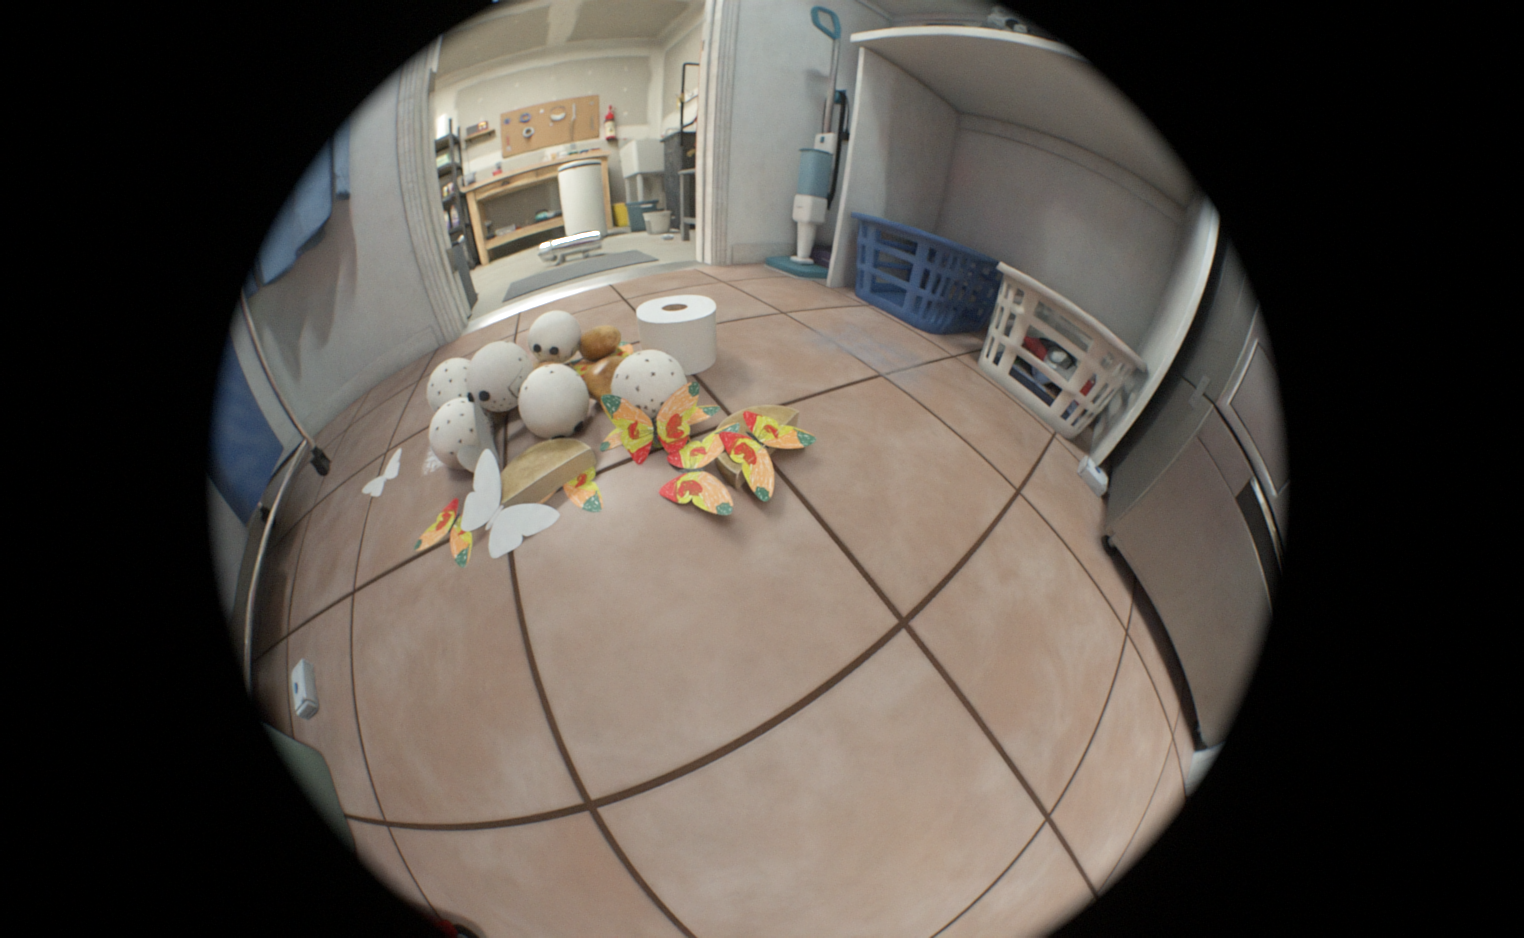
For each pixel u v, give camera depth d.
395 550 0.247
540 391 0.318
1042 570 0.289
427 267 0.460
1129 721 0.122
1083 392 0.548
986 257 0.518
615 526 0.309
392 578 0.223
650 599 0.263
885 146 0.550
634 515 0.319
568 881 0.084
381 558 0.234
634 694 0.209
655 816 0.145
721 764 0.179
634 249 1.354
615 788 0.156
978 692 0.207
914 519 0.334
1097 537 0.321
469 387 0.300
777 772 0.176
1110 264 0.379
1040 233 0.550
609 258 1.193
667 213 1.679
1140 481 0.242
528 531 0.289
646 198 2.709
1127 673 0.169
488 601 0.238
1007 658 0.225
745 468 0.332
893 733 0.193
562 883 0.080
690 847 0.130
